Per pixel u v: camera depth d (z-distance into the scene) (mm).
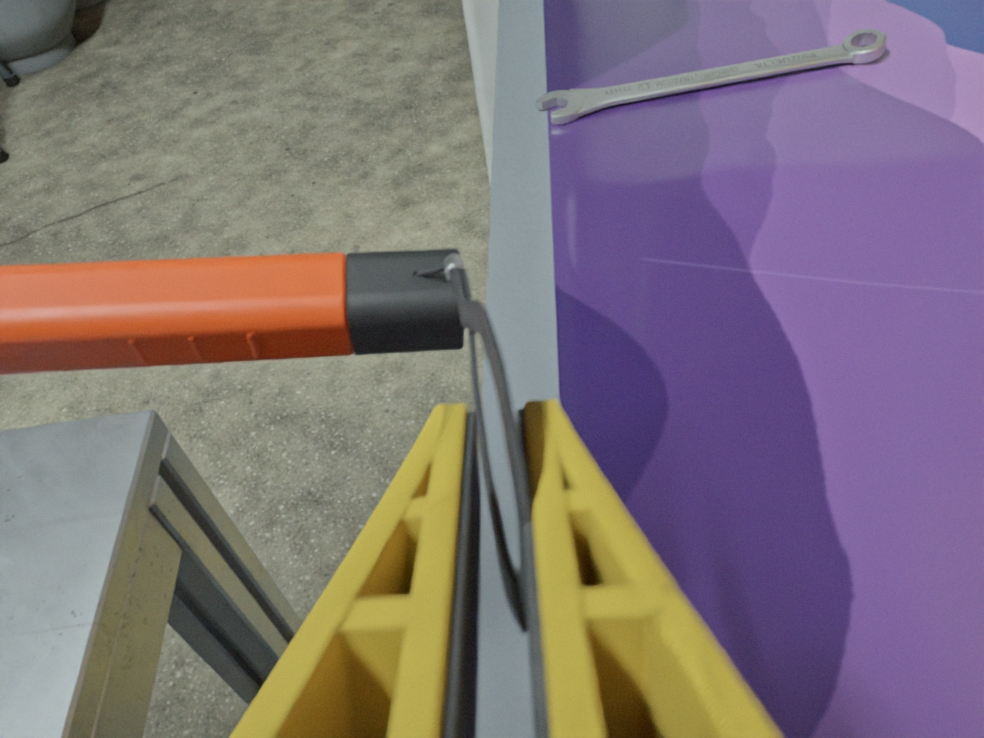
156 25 2008
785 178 374
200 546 376
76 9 2130
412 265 164
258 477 1028
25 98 1816
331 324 159
